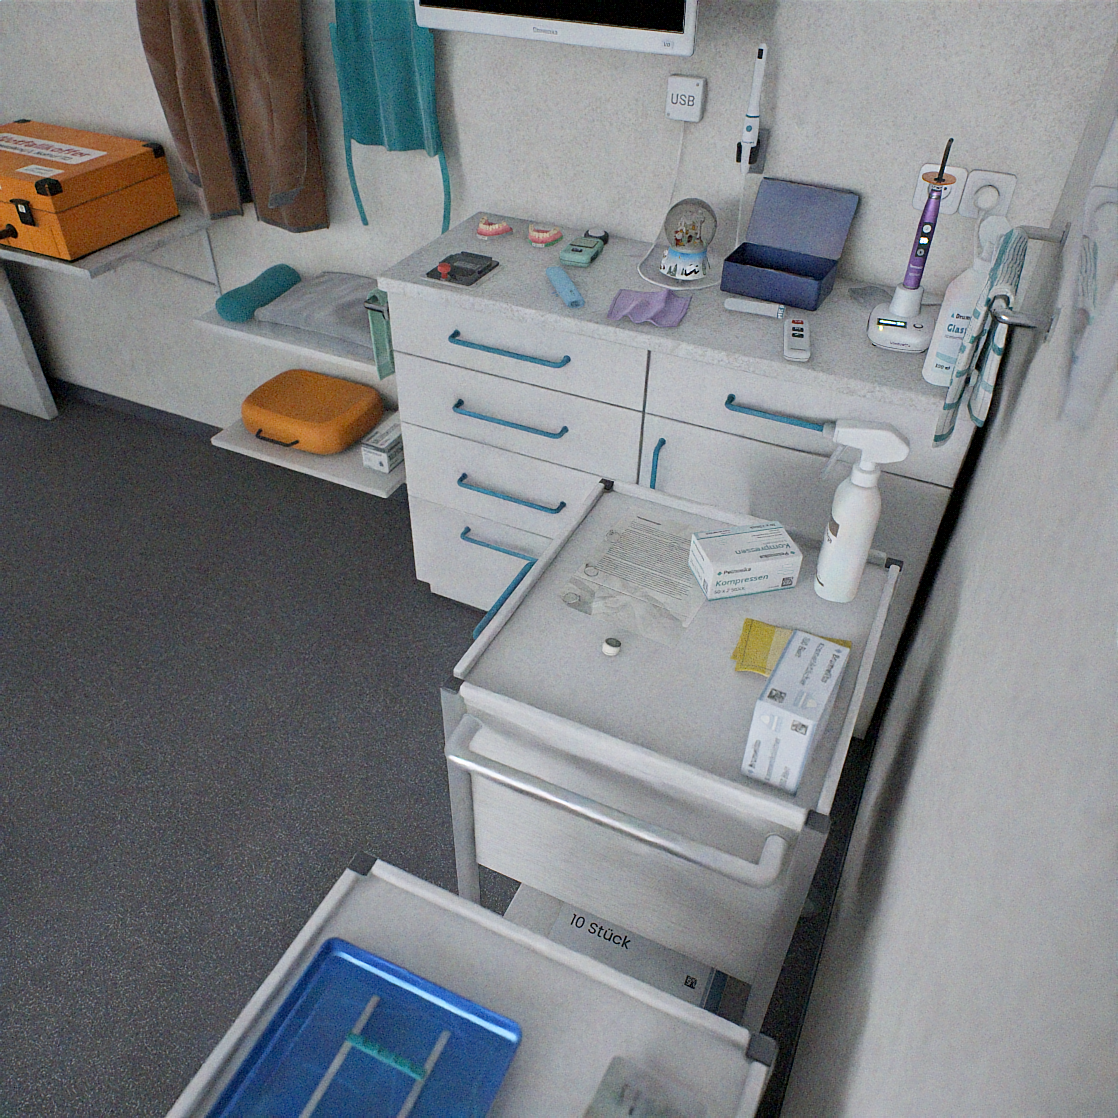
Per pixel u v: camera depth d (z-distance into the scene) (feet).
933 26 5.053
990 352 3.695
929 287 5.831
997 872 1.545
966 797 2.076
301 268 7.963
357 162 7.115
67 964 5.437
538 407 6.071
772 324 5.456
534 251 6.281
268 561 8.308
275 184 6.989
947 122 5.280
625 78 5.903
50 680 7.161
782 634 3.656
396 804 6.326
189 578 8.112
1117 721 1.151
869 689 6.228
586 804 3.140
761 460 5.570
